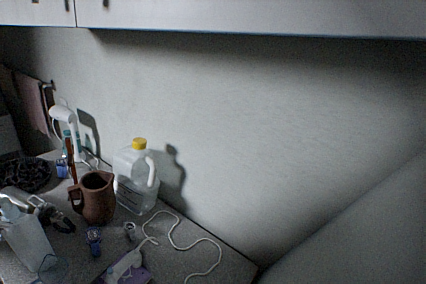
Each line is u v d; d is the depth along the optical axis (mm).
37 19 346
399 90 268
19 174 856
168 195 736
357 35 109
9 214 369
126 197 677
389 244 205
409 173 262
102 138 909
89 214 597
